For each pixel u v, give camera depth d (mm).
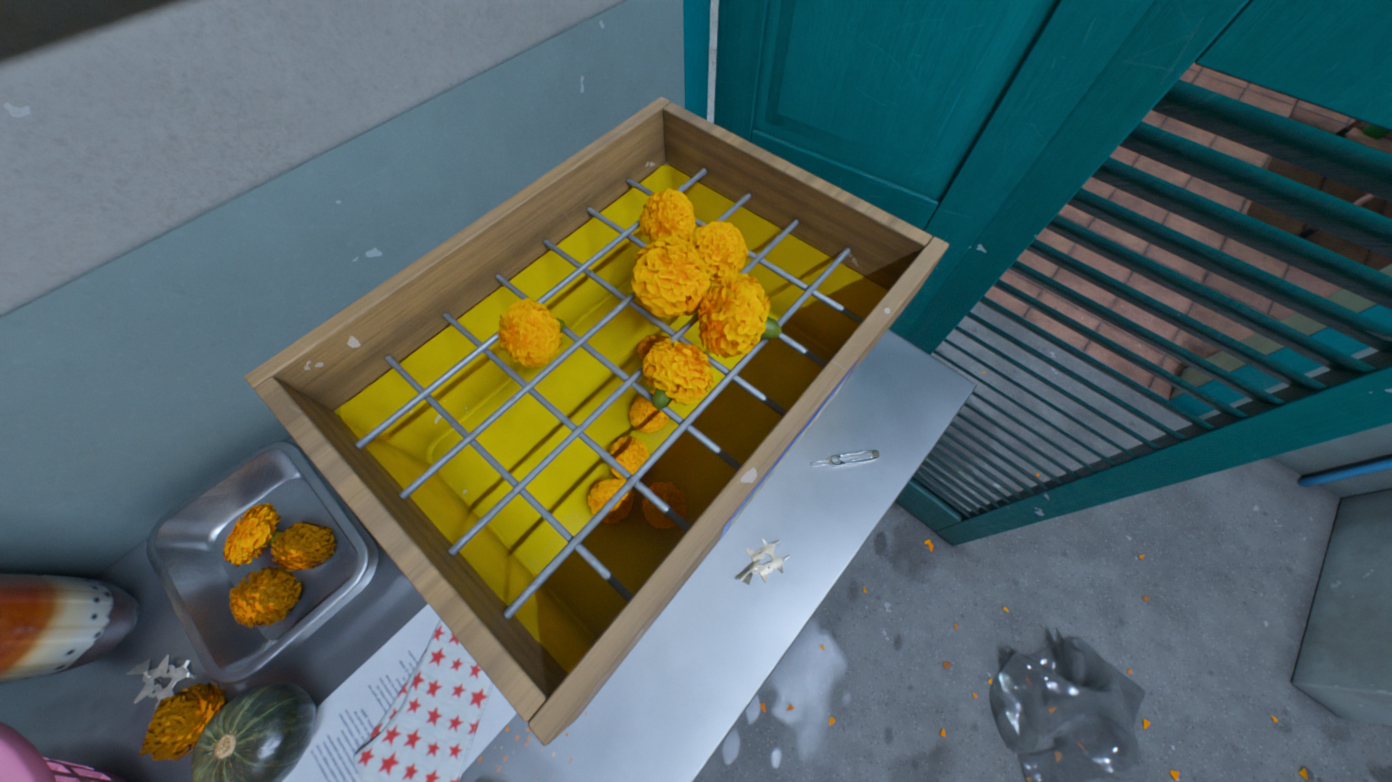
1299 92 345
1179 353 522
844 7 483
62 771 308
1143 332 532
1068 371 630
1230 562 1150
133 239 310
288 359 306
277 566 423
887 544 1175
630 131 420
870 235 378
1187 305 1521
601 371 504
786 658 1059
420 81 379
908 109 523
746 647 392
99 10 247
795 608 406
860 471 463
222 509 437
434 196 443
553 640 304
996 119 481
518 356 338
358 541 400
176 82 282
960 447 1295
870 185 618
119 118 274
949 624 1089
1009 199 533
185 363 374
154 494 419
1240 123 382
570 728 366
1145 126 417
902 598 1116
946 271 651
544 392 492
